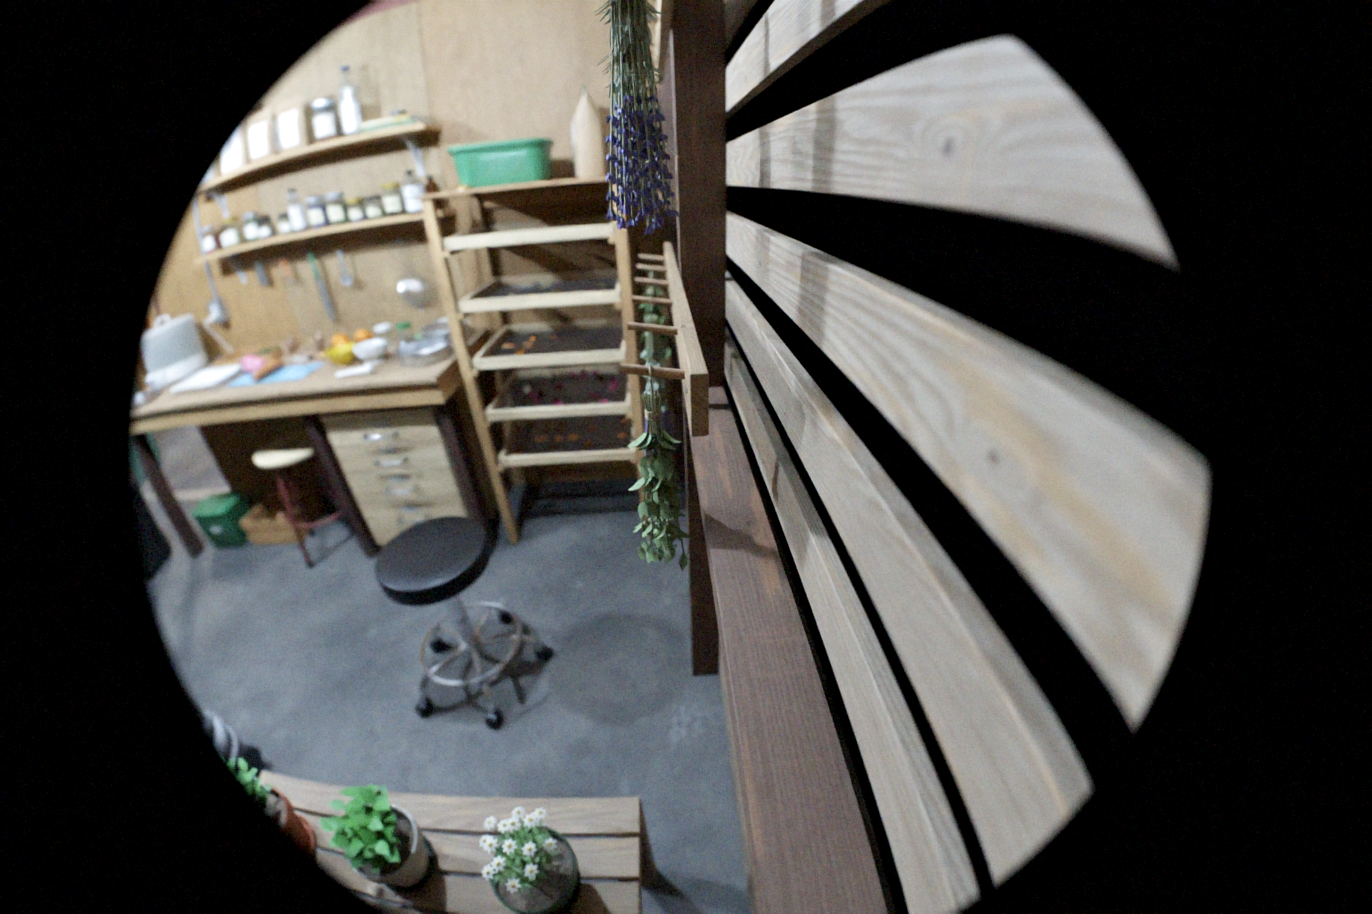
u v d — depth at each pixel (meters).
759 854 0.302
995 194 0.166
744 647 0.457
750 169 0.608
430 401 1.669
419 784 1.244
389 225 1.882
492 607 1.652
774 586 0.523
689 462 1.114
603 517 2.303
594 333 2.170
